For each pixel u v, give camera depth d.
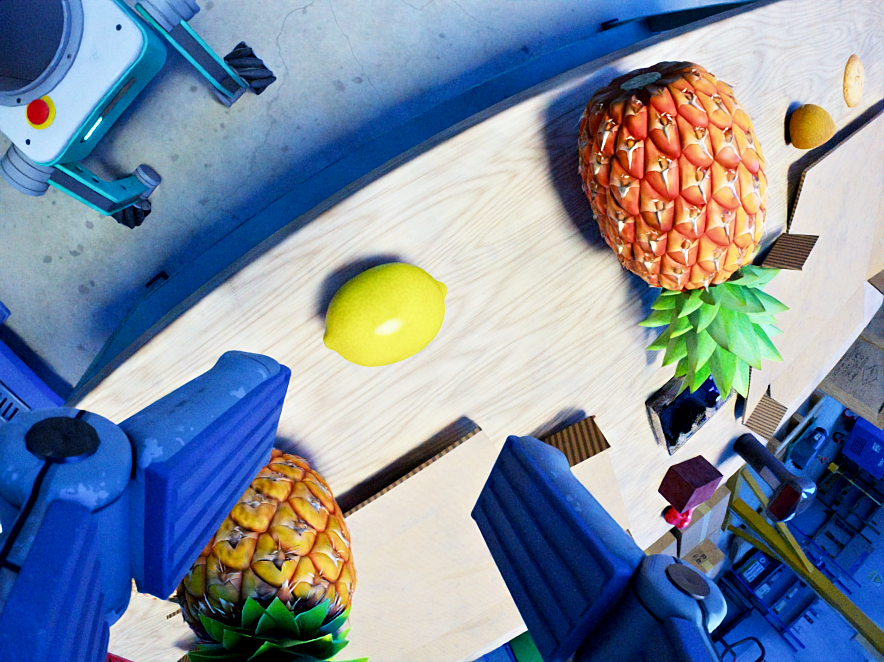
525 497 0.074
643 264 0.223
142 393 0.215
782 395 0.561
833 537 5.087
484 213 0.249
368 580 0.374
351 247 0.229
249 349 0.232
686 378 0.338
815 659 3.993
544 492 0.069
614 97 0.187
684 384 0.341
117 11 0.332
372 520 0.313
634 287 0.328
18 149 0.380
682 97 0.159
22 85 0.301
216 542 0.171
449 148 0.223
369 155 0.759
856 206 0.444
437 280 0.235
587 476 0.406
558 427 0.372
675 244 0.196
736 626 5.031
